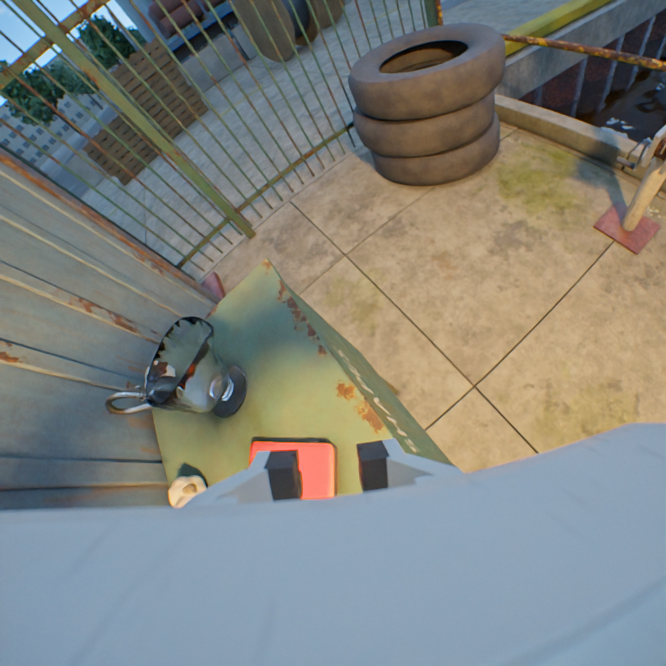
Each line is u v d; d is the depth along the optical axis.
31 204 0.492
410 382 1.418
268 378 0.427
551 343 1.290
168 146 1.454
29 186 0.506
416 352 1.471
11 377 0.288
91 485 0.299
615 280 1.305
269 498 0.078
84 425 0.347
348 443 0.354
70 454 0.302
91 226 0.656
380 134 1.589
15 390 0.284
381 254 1.792
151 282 0.800
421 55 1.754
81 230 0.615
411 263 1.700
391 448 0.094
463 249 1.641
